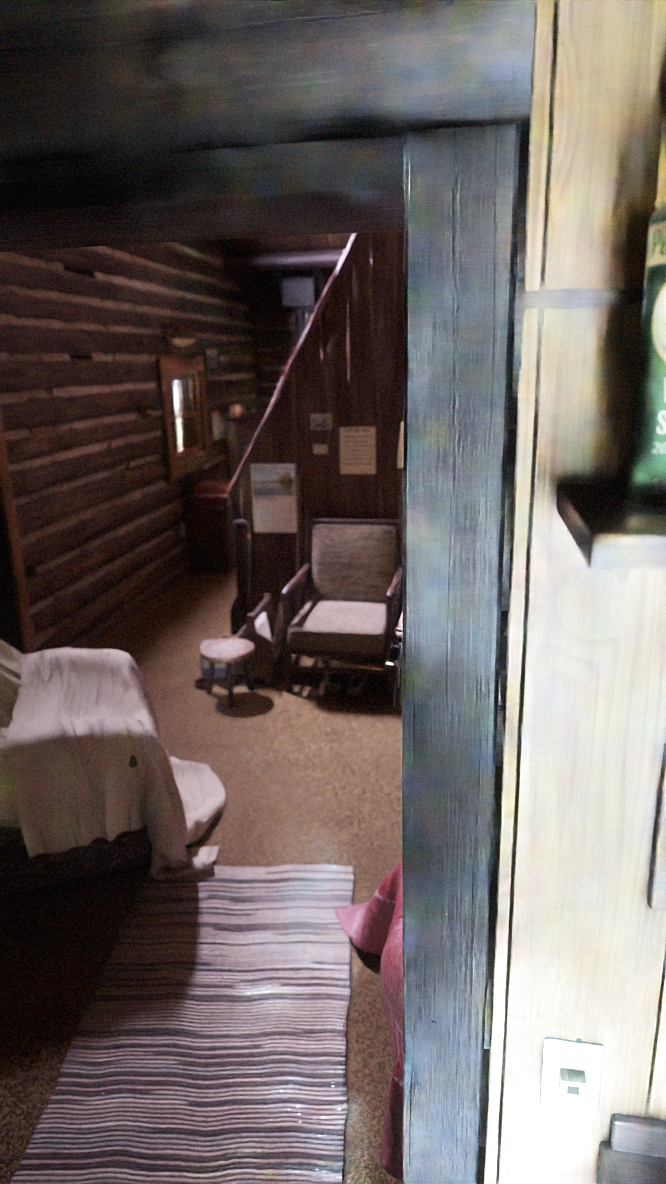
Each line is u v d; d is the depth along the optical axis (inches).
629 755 27.18
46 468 178.78
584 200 22.45
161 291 242.83
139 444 228.84
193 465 268.80
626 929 29.23
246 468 186.21
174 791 108.40
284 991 89.12
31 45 24.01
